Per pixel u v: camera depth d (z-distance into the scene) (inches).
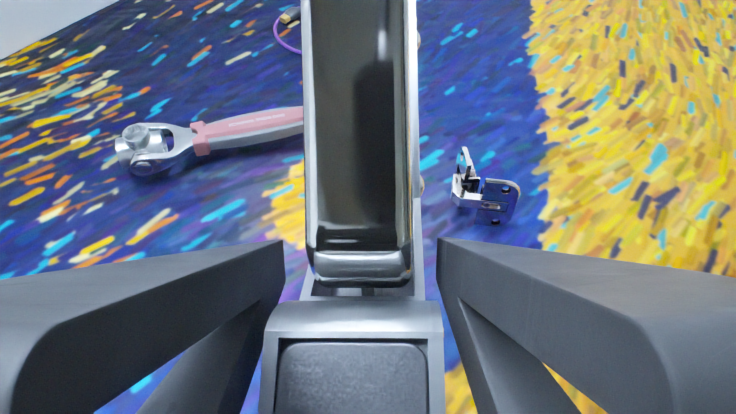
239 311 3.48
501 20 25.47
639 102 21.98
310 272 4.64
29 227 17.93
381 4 3.81
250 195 18.83
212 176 19.36
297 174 19.44
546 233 17.92
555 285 2.26
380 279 4.16
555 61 23.58
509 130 20.90
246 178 19.31
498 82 22.66
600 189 19.11
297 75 22.85
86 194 18.82
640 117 21.43
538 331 2.45
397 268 4.01
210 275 2.98
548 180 19.35
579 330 2.05
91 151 20.09
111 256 17.26
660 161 19.97
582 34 24.86
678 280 2.22
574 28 25.14
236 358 3.47
